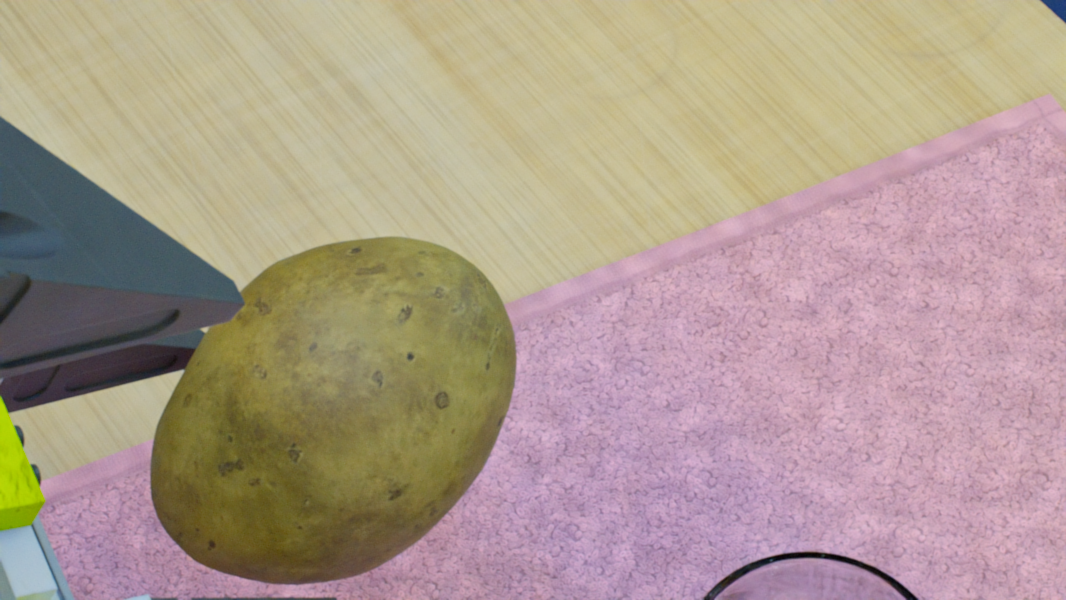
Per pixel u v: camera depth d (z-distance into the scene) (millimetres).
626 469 807
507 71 909
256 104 900
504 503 800
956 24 921
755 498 800
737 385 825
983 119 890
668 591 781
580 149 888
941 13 924
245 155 887
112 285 394
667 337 836
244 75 908
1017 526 794
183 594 781
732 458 809
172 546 791
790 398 822
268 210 873
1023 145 883
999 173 876
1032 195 870
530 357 832
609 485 804
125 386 831
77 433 821
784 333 837
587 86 905
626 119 896
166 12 926
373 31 920
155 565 787
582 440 813
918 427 816
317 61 912
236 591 782
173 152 888
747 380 826
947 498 800
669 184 879
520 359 832
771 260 855
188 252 417
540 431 815
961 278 850
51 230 389
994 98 900
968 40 916
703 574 785
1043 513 797
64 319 395
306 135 892
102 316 401
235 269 858
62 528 795
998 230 861
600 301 845
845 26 920
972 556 788
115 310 401
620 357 832
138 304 403
